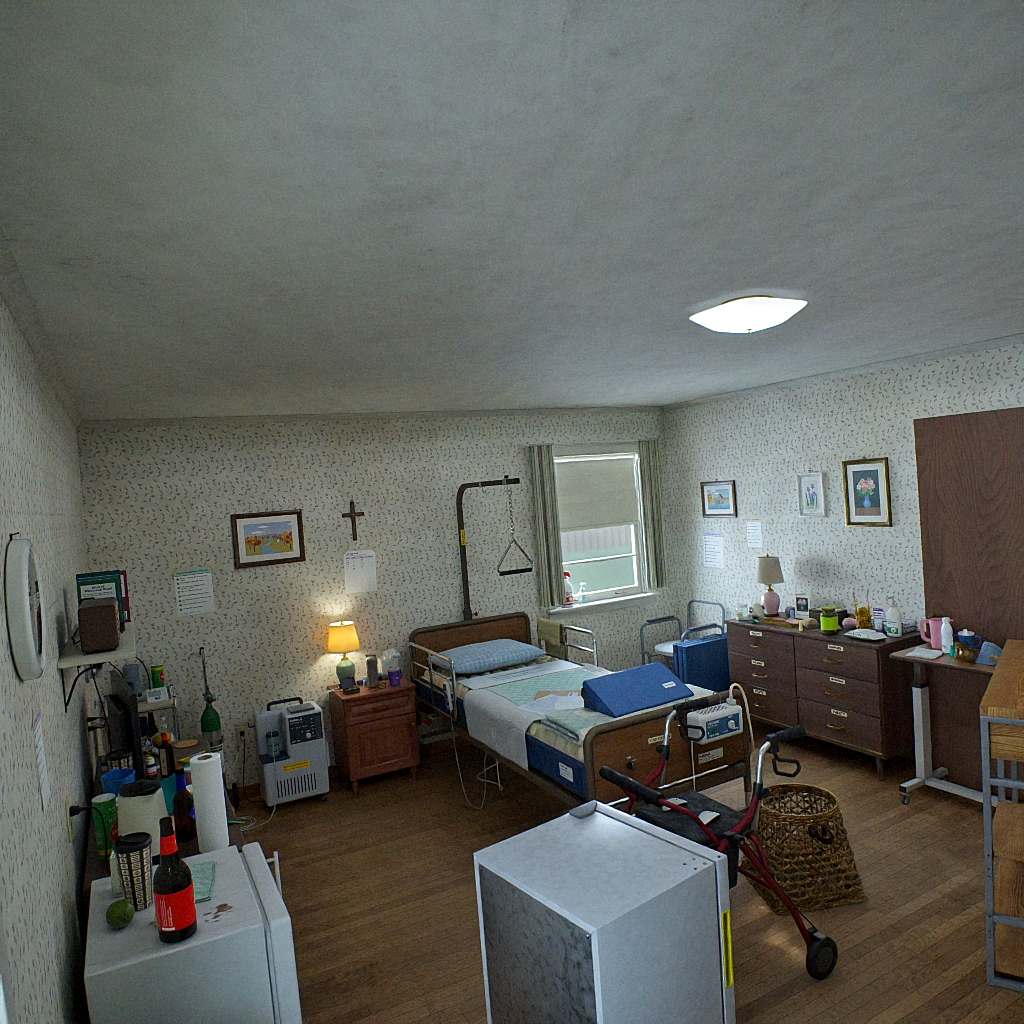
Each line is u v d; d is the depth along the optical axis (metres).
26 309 1.900
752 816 2.463
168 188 1.298
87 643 2.275
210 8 0.831
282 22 0.870
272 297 2.052
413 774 4.743
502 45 0.956
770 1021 2.360
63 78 0.935
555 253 1.863
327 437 4.898
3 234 1.417
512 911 1.828
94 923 1.743
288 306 2.160
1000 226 1.866
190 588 4.493
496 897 1.883
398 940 2.991
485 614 5.405
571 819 2.114
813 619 4.566
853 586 4.671
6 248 1.484
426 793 4.498
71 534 3.218
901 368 4.261
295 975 1.742
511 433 5.529
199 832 2.173
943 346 3.902
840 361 4.217
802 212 1.681
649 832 1.996
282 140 1.164
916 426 4.000
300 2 0.836
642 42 0.971
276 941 1.722
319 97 1.047
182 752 3.126
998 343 3.746
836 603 4.797
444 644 5.122
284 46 0.918
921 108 1.201
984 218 1.795
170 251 1.617
